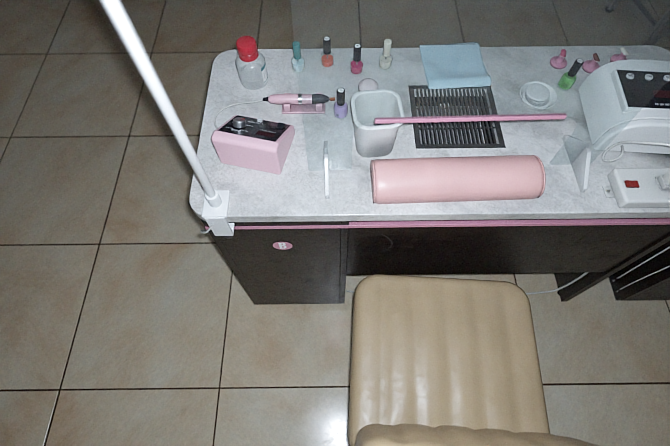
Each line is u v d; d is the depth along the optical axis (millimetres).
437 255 1132
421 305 1020
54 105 1971
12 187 1763
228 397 1386
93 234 1661
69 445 1323
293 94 934
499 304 1024
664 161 891
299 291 1349
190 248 1632
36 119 1932
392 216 841
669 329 1483
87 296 1545
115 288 1559
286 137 855
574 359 1437
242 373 1420
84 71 2071
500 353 967
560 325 1490
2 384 1406
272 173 881
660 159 894
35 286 1564
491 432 702
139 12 2273
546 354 1445
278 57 1038
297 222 915
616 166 886
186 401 1380
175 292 1551
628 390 1391
